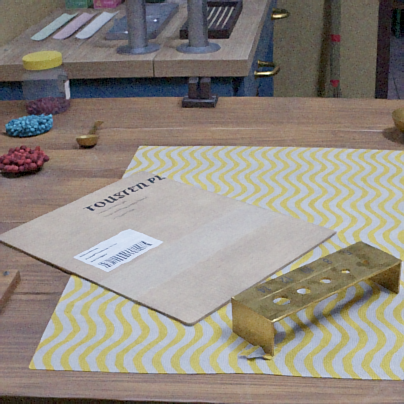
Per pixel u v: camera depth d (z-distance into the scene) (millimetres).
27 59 1129
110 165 993
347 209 873
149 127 1111
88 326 681
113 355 646
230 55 1253
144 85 1277
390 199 895
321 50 2447
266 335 634
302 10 2382
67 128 1117
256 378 621
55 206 892
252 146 1042
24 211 883
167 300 709
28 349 655
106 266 762
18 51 1323
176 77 1268
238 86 1317
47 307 710
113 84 1278
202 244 797
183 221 841
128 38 1280
